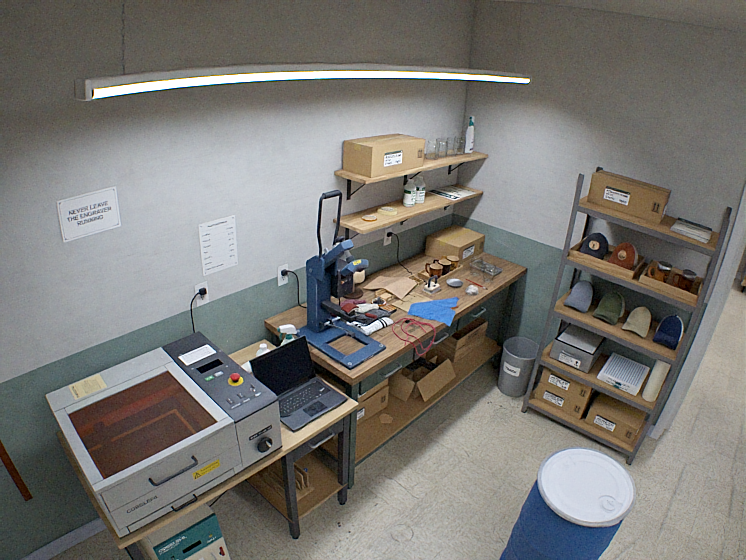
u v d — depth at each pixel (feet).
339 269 7.832
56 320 5.511
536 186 10.508
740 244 7.887
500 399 11.340
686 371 9.100
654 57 7.855
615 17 8.085
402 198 10.465
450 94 10.501
